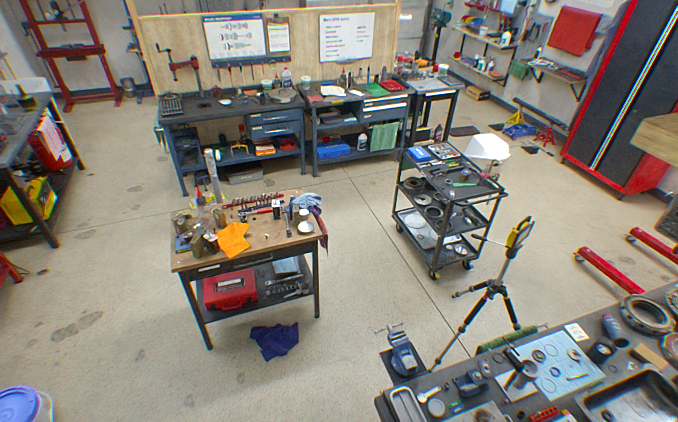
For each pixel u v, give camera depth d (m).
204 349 2.491
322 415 2.178
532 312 2.778
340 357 2.465
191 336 2.565
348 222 3.550
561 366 1.534
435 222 2.814
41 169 3.825
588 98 3.977
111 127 5.000
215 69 3.608
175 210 3.641
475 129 5.114
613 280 2.904
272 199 2.415
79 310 2.713
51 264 3.058
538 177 4.237
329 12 3.654
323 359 2.452
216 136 4.026
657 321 1.717
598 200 3.910
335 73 4.062
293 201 2.324
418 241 3.079
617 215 3.717
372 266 3.111
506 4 5.111
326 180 4.104
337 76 4.091
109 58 5.633
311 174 4.193
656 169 3.714
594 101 3.923
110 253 3.169
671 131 0.239
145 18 3.163
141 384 2.299
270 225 2.214
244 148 3.975
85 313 2.694
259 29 3.516
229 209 2.325
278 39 3.594
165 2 5.452
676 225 2.669
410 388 1.450
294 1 6.042
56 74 5.226
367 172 4.249
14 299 2.778
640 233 3.274
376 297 2.859
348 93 3.773
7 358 2.414
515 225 3.564
